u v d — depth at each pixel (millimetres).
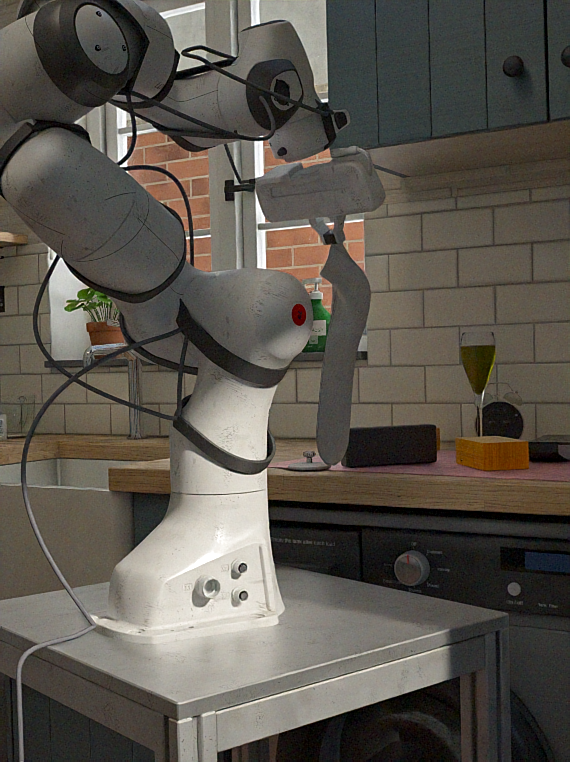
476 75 1700
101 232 1010
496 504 1383
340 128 1466
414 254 2107
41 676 1068
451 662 1084
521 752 1393
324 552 1590
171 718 875
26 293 2673
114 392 2528
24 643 1092
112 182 1009
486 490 1389
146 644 1050
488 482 1390
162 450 2248
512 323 2006
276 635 1073
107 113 2744
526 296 1988
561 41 1625
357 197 1426
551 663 1413
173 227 1071
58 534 1812
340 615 1151
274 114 1319
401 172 2058
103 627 1092
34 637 1088
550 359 1967
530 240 1981
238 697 905
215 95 1326
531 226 1979
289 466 1606
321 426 1497
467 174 2052
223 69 1341
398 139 1775
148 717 906
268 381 1123
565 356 1952
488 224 2023
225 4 2516
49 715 1855
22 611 1206
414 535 1511
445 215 2070
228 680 924
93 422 2566
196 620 1097
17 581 1869
